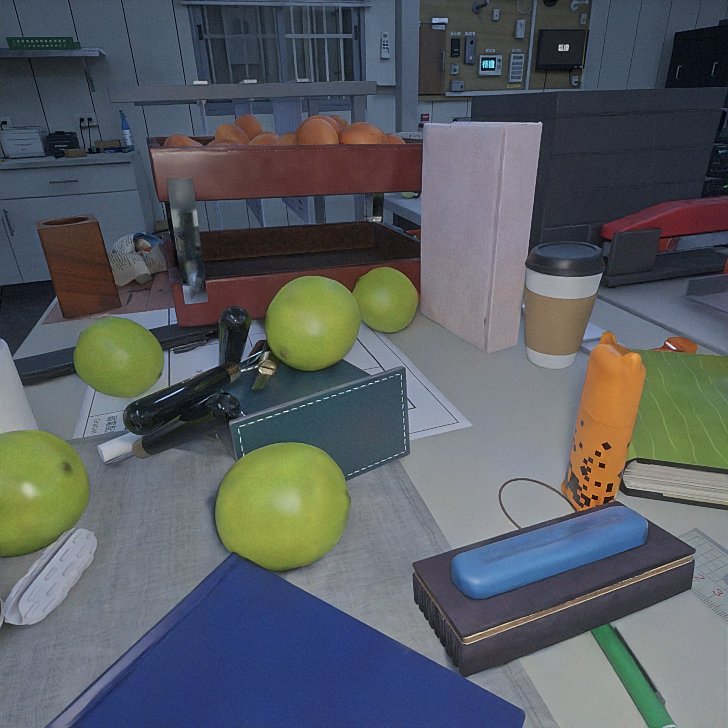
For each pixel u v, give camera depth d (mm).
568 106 713
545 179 759
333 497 258
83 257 616
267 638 211
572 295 430
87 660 234
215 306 555
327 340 342
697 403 359
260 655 205
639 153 778
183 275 526
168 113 3491
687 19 4281
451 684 192
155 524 310
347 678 196
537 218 793
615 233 672
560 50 3994
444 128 489
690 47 4095
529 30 3920
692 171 821
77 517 286
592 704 211
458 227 503
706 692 213
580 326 449
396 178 570
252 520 242
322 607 224
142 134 3499
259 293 567
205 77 3475
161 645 210
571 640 236
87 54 2990
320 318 340
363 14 3582
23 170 2852
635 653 229
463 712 183
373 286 523
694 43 4057
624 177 789
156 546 294
